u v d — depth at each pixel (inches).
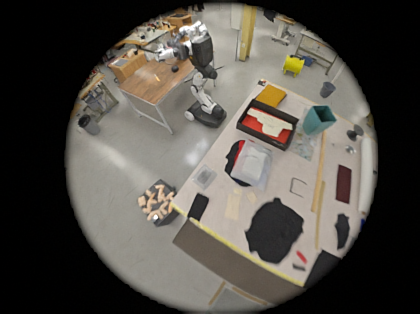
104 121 101.53
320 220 41.83
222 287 61.28
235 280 62.51
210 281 62.45
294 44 151.44
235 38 151.89
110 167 86.03
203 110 96.15
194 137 95.16
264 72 124.26
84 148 91.81
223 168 48.94
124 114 103.88
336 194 44.85
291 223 41.26
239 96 110.77
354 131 52.18
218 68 124.97
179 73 78.34
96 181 82.00
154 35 100.69
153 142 93.51
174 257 66.74
